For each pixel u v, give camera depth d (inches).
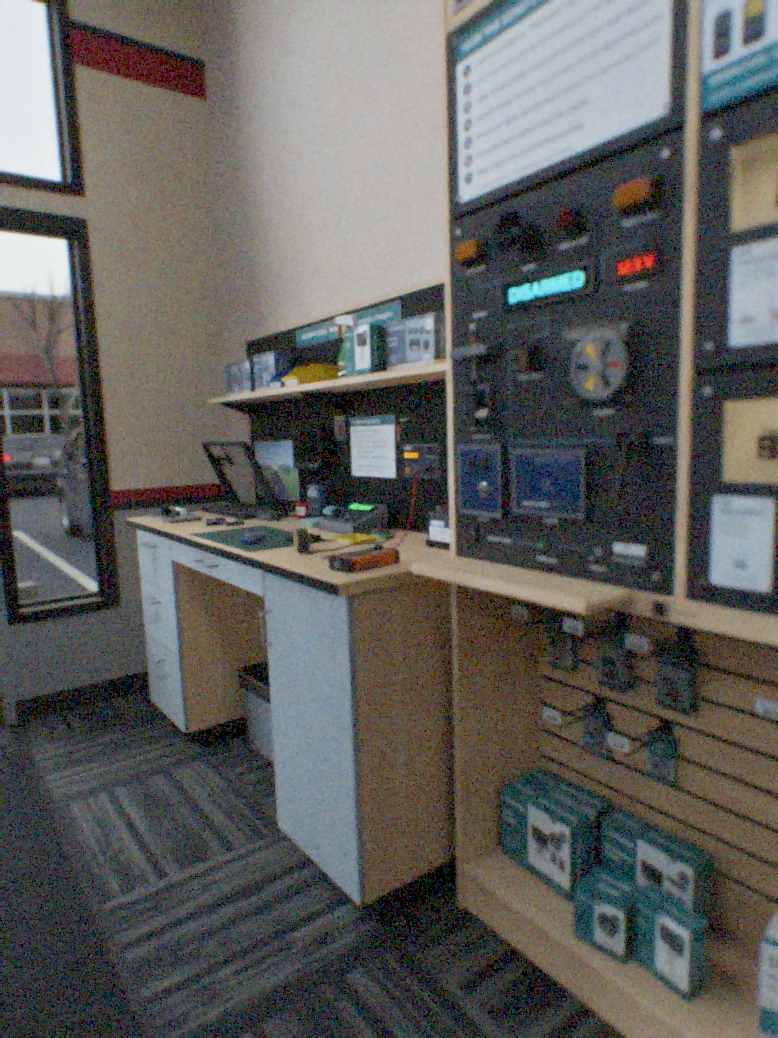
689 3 40.71
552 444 52.52
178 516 105.63
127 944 64.64
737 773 55.13
